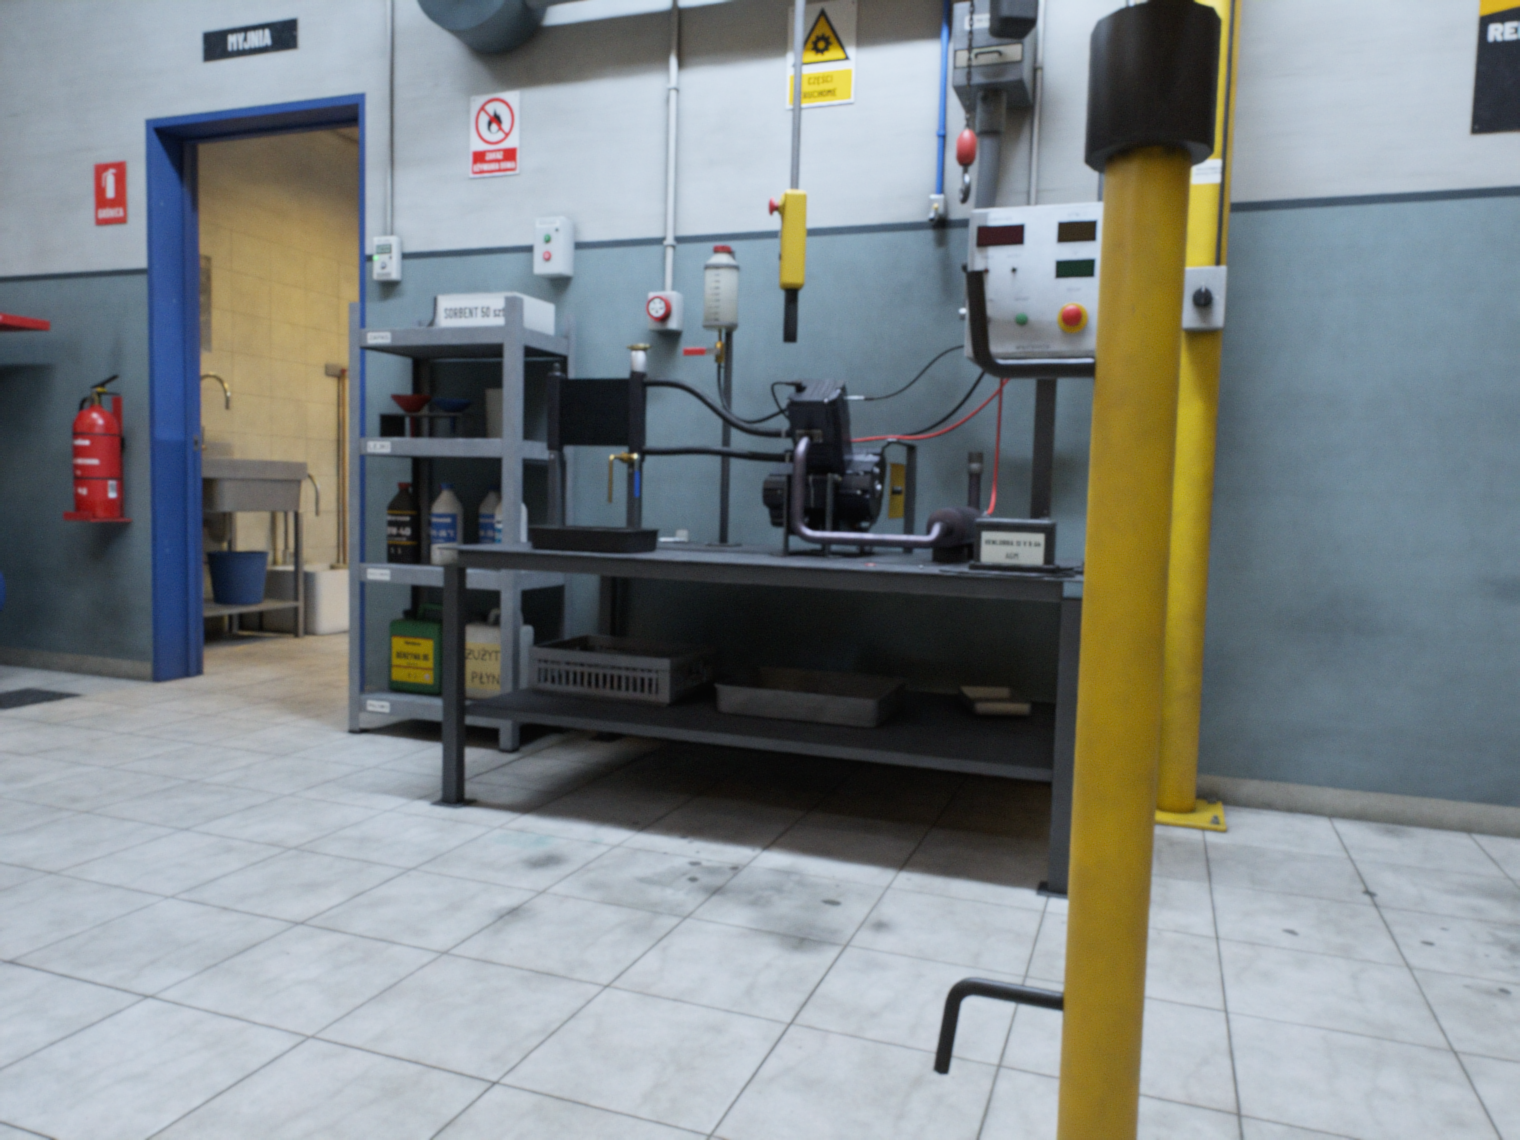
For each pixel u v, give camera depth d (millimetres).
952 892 2127
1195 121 399
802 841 2414
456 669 2583
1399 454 2622
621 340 3318
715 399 3223
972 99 2817
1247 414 2732
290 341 5802
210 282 5298
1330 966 1832
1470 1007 1694
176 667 4131
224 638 5235
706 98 3177
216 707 3653
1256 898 2141
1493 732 2589
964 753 2262
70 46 4022
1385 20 2579
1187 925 1993
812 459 2574
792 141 2489
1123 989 429
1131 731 422
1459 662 2605
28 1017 1537
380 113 3570
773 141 3115
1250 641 2761
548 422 2782
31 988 1623
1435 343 2583
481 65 3429
